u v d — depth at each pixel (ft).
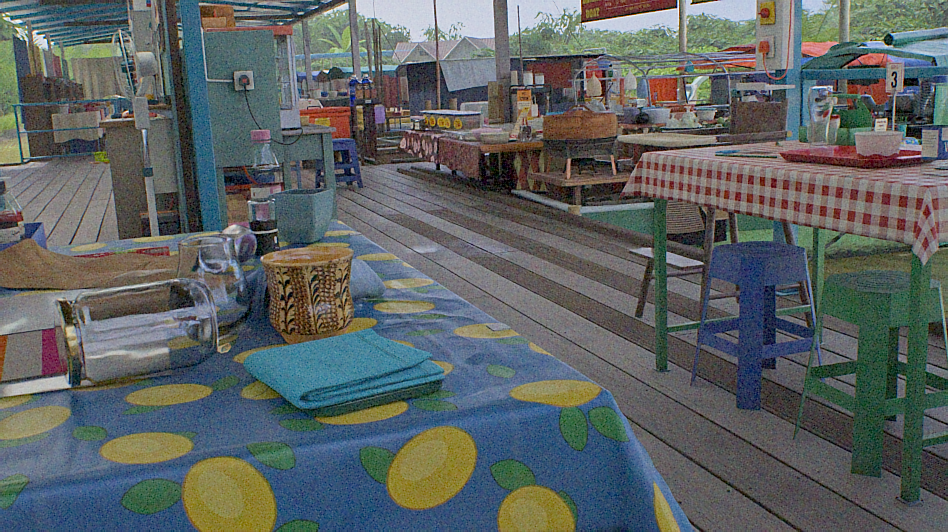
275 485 2.372
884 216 6.851
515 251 18.093
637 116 25.714
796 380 9.973
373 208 25.296
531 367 2.933
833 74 12.576
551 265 16.597
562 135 22.612
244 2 67.236
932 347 10.838
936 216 6.502
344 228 5.929
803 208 7.688
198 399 2.785
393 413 2.590
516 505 2.598
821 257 10.940
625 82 34.733
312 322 3.210
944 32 26.787
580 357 11.181
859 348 7.581
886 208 6.830
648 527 2.625
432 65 49.436
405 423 2.504
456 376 2.882
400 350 2.938
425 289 4.086
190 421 2.601
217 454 2.354
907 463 7.037
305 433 2.471
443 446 2.510
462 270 16.542
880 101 34.099
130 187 19.188
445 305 3.785
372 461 2.452
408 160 38.656
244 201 16.262
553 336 12.127
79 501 2.228
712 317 12.647
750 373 9.169
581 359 11.101
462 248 18.673
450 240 19.662
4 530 2.178
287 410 2.653
